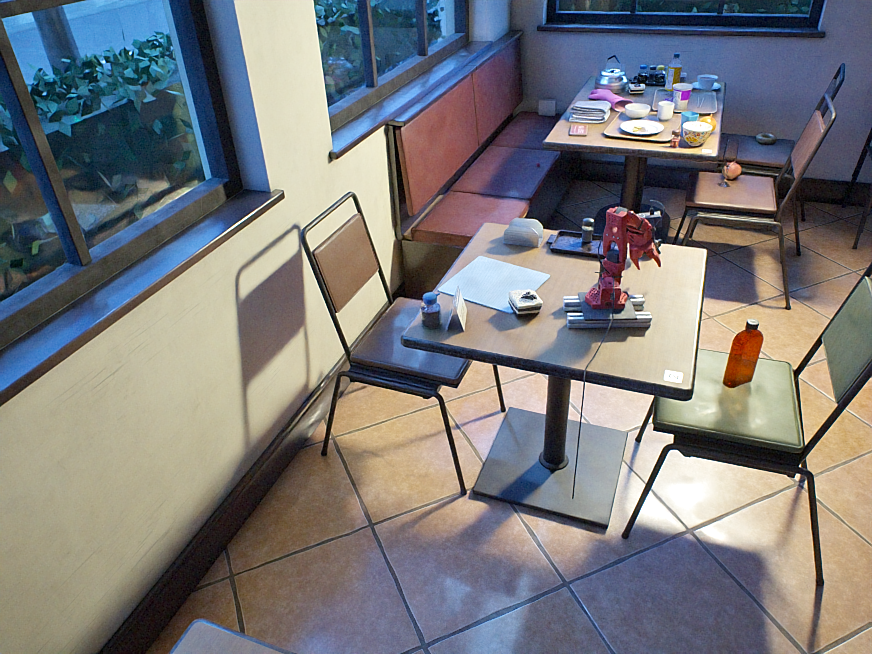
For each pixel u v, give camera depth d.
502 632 1.841
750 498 2.185
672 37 3.839
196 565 1.991
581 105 3.233
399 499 2.251
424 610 1.907
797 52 3.656
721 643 1.786
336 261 2.133
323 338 2.537
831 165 3.893
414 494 2.266
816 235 3.667
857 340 1.679
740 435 1.780
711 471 2.290
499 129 4.167
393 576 2.007
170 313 1.735
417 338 1.776
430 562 2.039
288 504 2.256
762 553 2.011
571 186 4.387
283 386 2.323
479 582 1.974
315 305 2.437
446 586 1.968
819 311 3.058
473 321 1.831
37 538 1.463
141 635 1.811
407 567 2.028
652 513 2.153
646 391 1.587
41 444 1.432
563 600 1.913
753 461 1.761
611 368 1.632
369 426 2.561
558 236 2.215
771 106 3.843
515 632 1.839
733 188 3.099
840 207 3.941
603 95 3.426
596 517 2.120
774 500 2.174
